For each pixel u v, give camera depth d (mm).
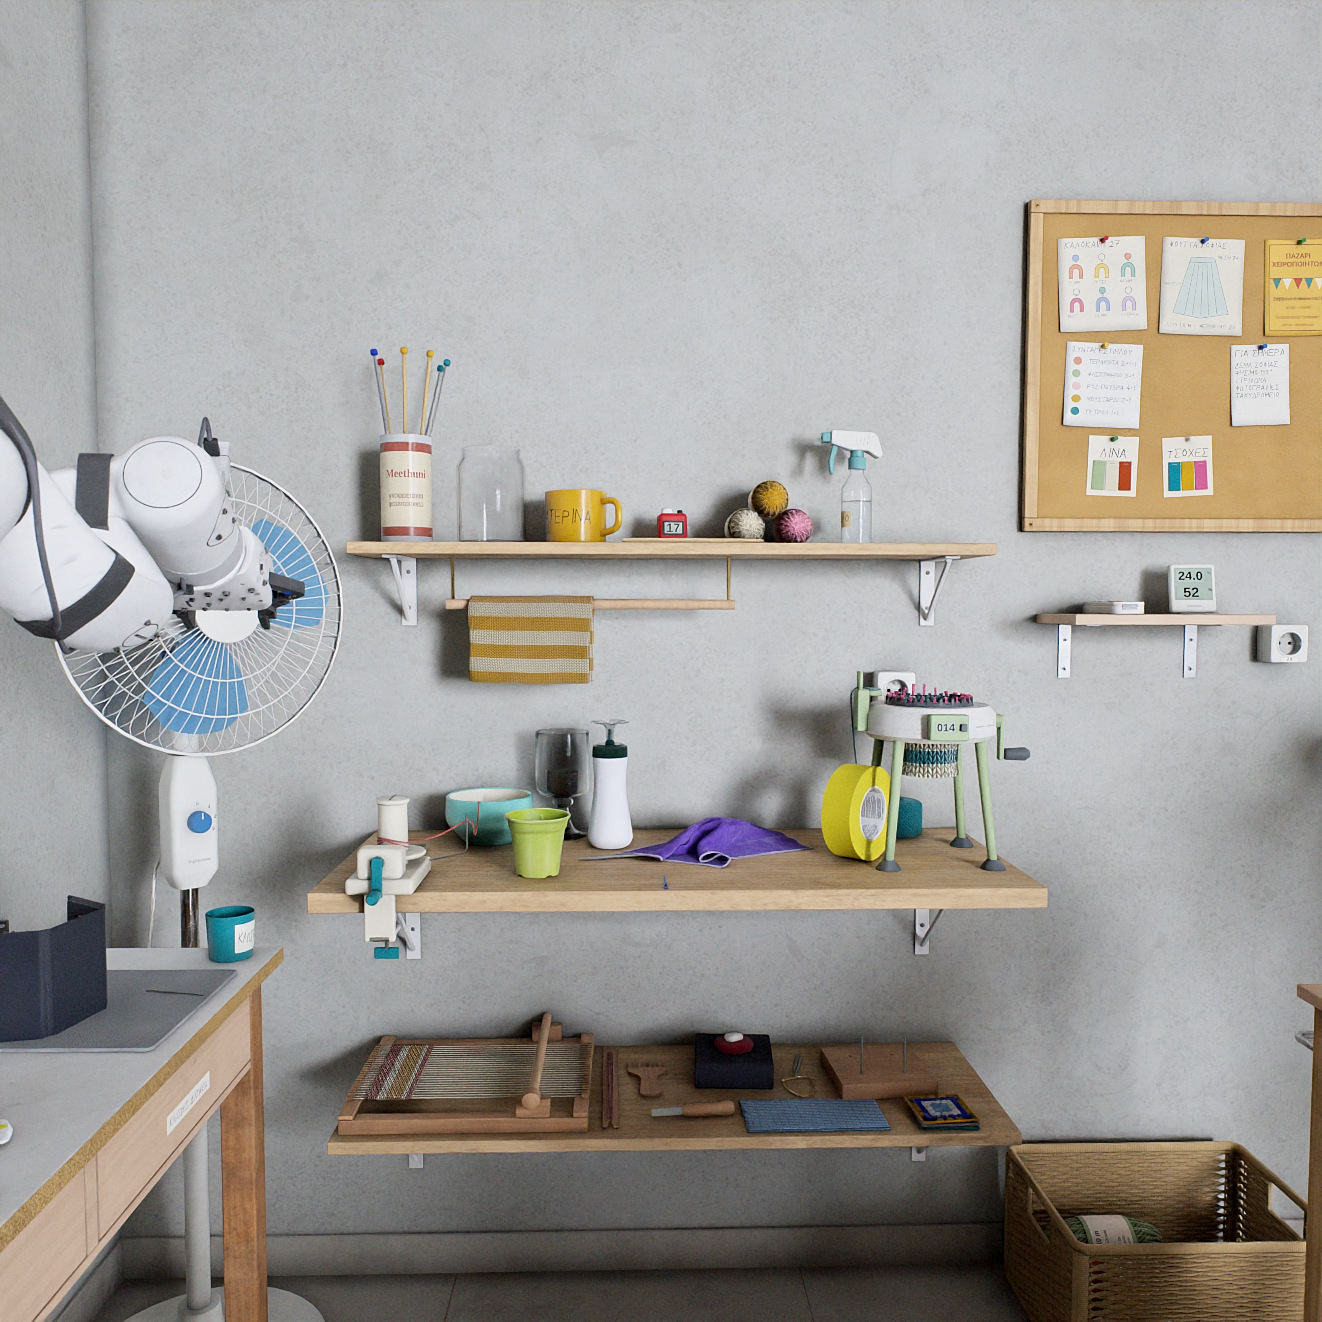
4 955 1061
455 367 1852
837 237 1859
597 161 1840
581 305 1853
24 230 1616
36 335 1649
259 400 1845
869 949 1932
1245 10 1858
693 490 1876
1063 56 1853
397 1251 1930
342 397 1849
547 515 1766
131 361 1835
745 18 1834
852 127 1849
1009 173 1862
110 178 1817
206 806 1618
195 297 1832
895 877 1567
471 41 1822
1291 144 1873
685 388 1866
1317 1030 1287
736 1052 1783
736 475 1877
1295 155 1875
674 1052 1897
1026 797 1925
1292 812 1941
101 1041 1067
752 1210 1953
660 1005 1926
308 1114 1918
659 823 1908
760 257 1857
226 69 1813
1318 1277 1285
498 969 1914
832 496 1884
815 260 1860
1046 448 1877
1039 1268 1763
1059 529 1880
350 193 1830
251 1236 1336
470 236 1840
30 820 1631
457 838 1826
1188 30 1857
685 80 1836
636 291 1854
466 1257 1935
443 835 1849
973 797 1922
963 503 1892
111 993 1199
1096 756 1924
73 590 715
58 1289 880
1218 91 1864
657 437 1869
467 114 1829
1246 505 1893
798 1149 1949
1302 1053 1967
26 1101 947
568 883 1531
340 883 1530
